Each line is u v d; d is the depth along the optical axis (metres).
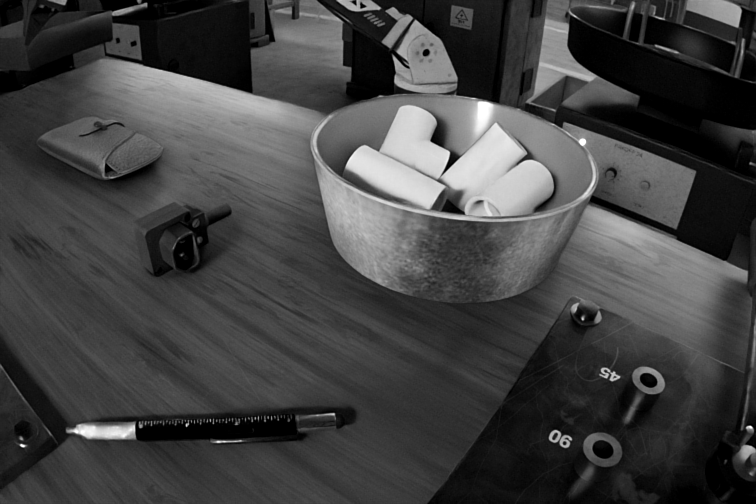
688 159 1.029
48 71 3.334
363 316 0.331
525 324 0.329
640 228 0.426
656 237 0.416
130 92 0.657
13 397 0.246
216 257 0.373
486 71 2.367
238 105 0.608
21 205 0.424
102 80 0.709
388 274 0.342
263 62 3.416
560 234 0.323
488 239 0.301
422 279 0.332
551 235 0.316
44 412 0.253
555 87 2.325
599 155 1.161
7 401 0.243
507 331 0.323
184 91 0.652
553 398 0.266
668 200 1.101
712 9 6.564
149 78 0.704
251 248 0.383
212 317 0.324
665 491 0.215
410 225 0.303
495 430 0.250
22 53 0.529
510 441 0.245
